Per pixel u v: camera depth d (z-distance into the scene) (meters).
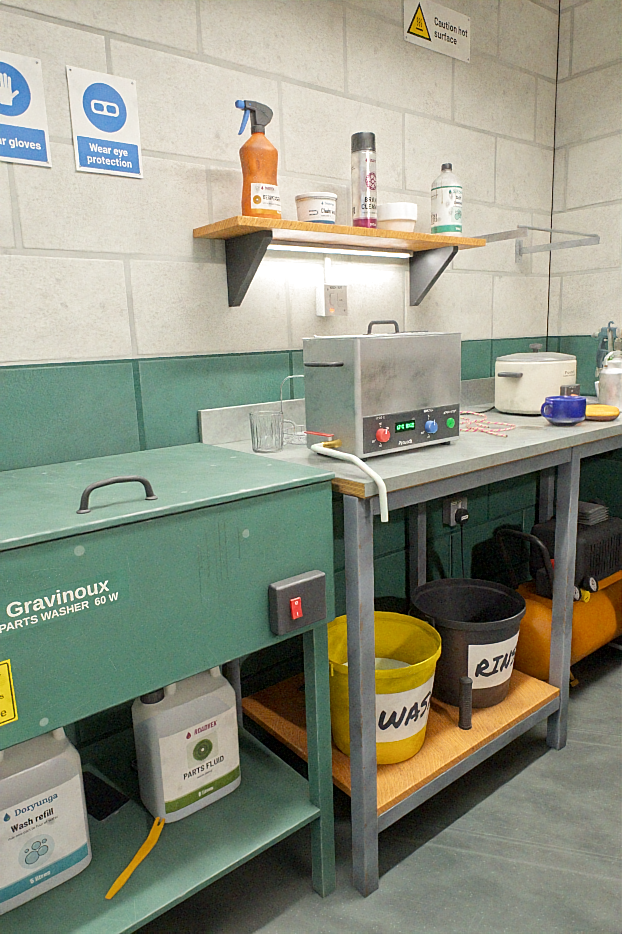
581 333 2.411
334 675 1.461
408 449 1.475
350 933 1.281
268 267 1.686
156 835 1.255
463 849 1.478
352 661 1.270
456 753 1.517
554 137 2.385
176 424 1.582
